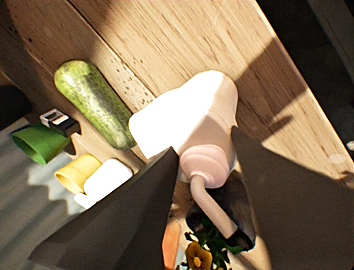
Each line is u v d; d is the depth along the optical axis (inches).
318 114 5.63
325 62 27.63
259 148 2.11
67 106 12.13
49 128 13.55
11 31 9.64
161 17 5.82
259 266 15.35
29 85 12.59
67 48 8.61
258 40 5.08
